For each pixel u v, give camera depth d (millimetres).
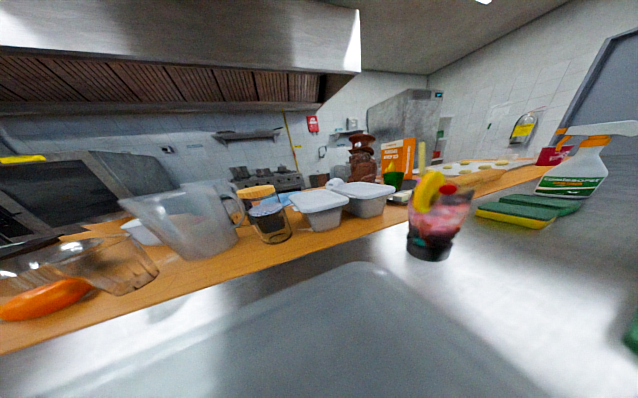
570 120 1807
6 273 277
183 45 952
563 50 1657
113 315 204
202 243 379
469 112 2495
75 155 1094
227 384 125
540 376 109
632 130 293
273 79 1739
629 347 116
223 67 1501
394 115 2192
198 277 258
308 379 122
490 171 555
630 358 112
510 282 181
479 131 2469
